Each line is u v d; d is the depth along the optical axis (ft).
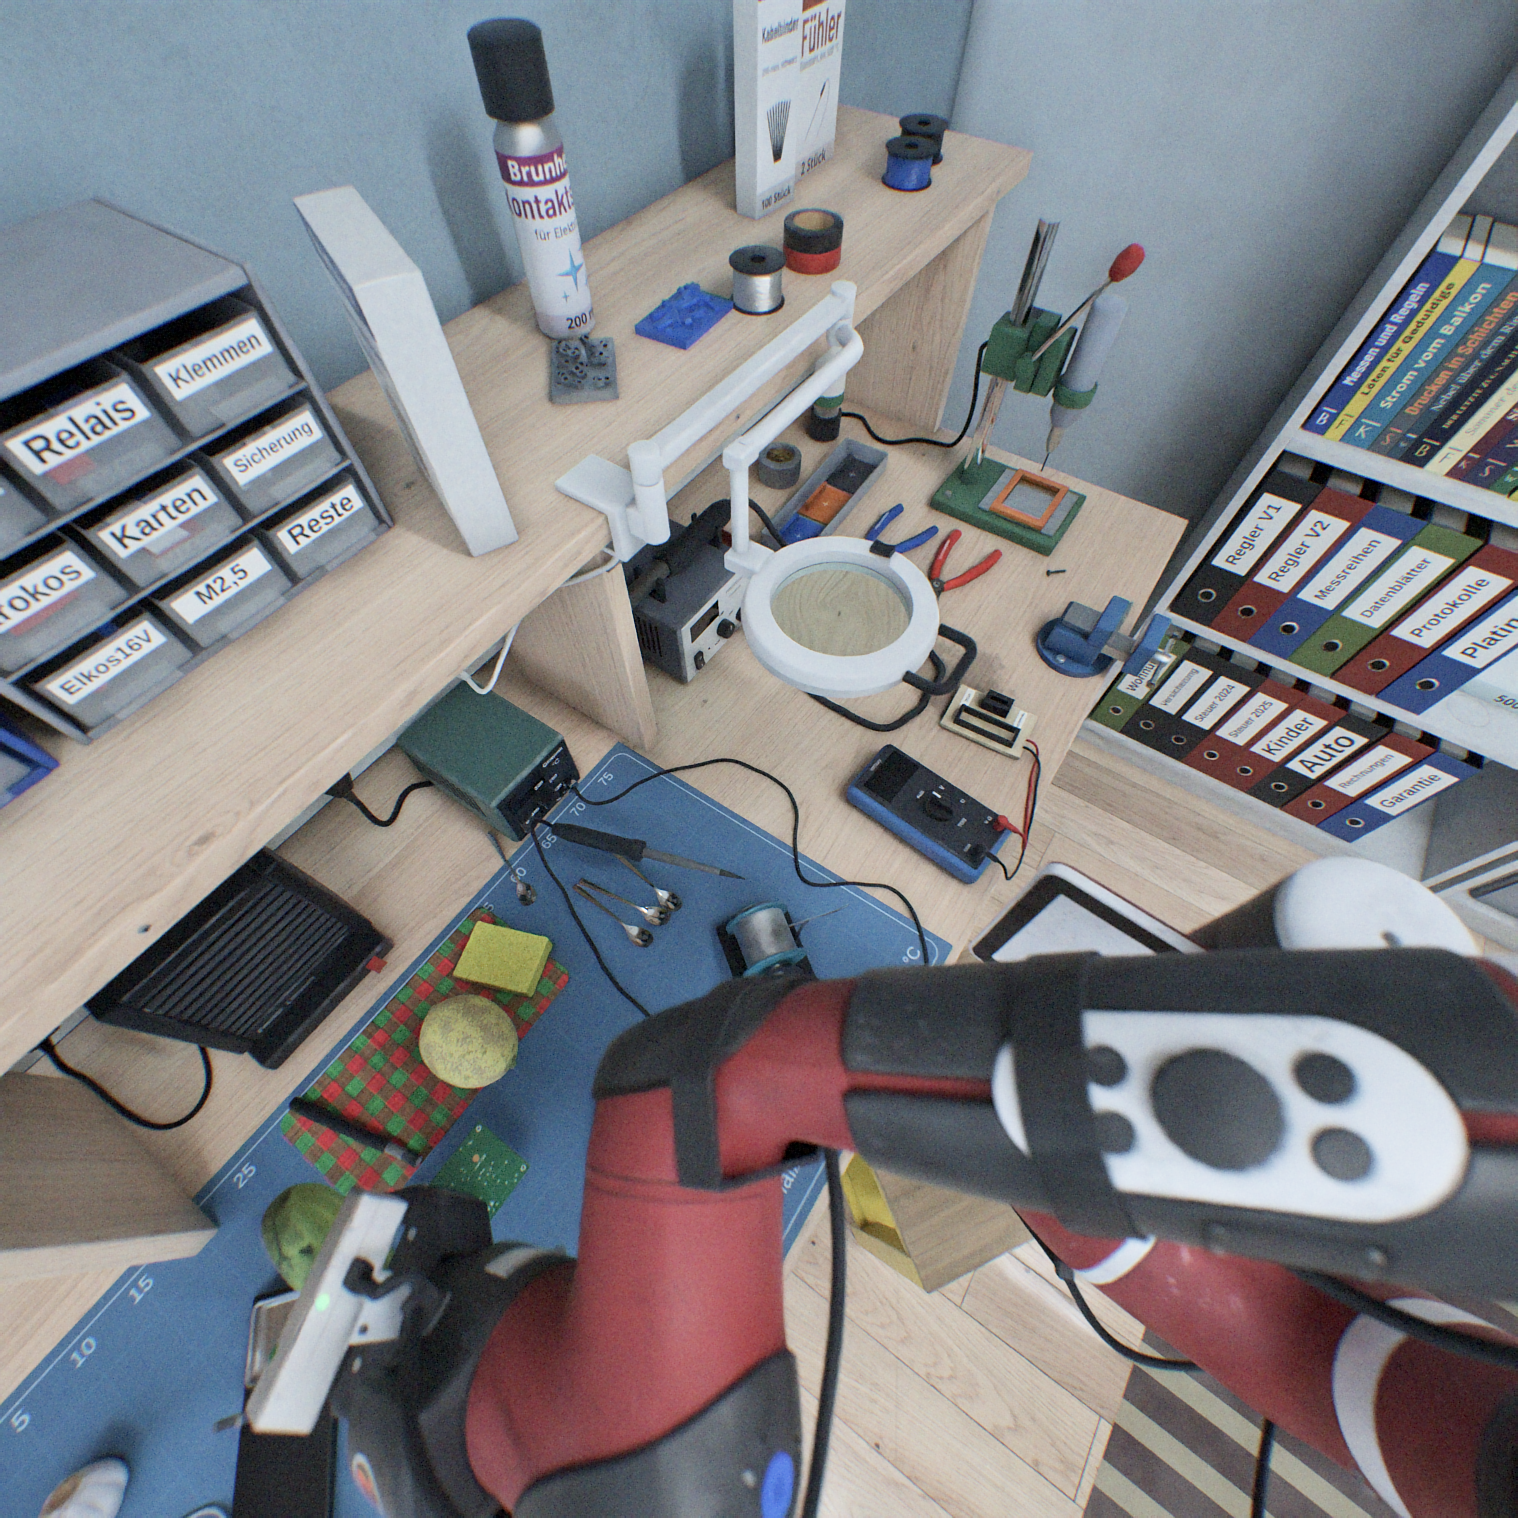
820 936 2.367
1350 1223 0.574
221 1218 1.948
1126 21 3.368
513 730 2.416
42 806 1.252
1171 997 0.683
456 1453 0.897
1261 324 3.901
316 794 1.344
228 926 1.822
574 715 2.843
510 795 2.308
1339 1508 3.440
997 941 1.526
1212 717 4.871
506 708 2.464
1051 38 3.554
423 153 1.821
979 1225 2.474
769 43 2.096
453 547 1.599
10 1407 1.743
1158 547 3.363
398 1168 2.007
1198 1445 3.556
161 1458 1.696
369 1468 0.891
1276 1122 0.579
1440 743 4.181
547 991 2.265
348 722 1.349
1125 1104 0.642
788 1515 0.782
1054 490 3.433
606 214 2.383
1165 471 4.747
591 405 1.884
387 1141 2.013
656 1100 0.871
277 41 1.482
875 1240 3.183
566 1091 2.118
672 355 2.011
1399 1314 0.756
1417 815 5.106
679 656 2.747
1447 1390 1.022
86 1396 1.754
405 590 1.529
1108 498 3.546
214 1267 1.891
